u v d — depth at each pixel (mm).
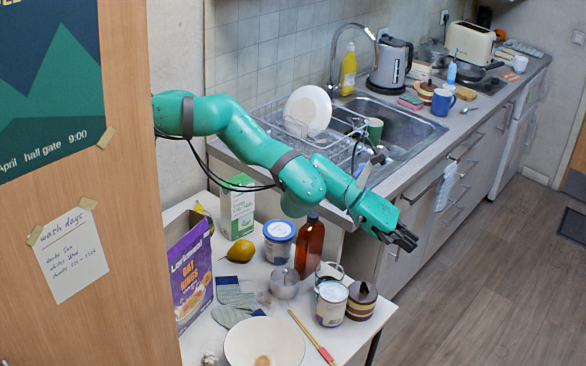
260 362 1184
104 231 704
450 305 2358
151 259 809
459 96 2179
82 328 741
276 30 1740
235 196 1474
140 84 649
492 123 2347
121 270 763
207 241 1221
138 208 740
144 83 654
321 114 1659
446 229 2441
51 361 711
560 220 2966
